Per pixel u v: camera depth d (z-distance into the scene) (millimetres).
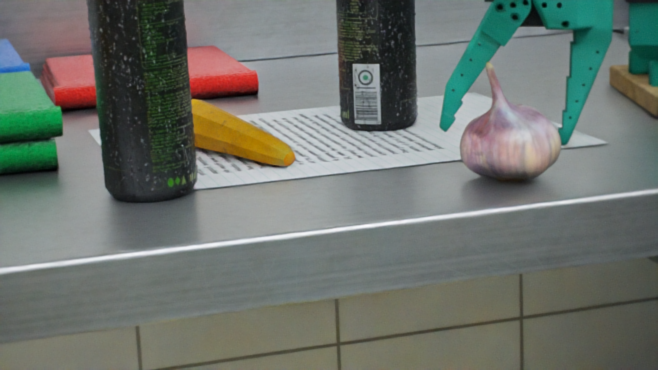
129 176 789
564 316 1491
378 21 934
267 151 859
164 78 778
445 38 1349
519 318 1476
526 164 785
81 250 706
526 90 1090
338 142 928
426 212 749
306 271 729
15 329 691
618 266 1497
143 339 1363
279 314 1398
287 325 1403
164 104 781
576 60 794
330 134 954
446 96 809
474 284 1453
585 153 869
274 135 959
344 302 1415
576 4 776
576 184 794
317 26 1310
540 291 1477
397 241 740
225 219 752
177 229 737
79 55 1253
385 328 1435
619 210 774
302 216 752
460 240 750
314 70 1230
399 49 943
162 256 705
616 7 1394
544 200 763
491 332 1470
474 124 801
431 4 1338
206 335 1381
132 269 702
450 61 1247
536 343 1489
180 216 763
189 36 1278
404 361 1449
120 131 783
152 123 780
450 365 1465
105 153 797
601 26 783
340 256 732
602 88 1085
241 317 1387
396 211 753
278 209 768
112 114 783
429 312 1445
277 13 1297
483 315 1463
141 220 758
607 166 833
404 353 1447
